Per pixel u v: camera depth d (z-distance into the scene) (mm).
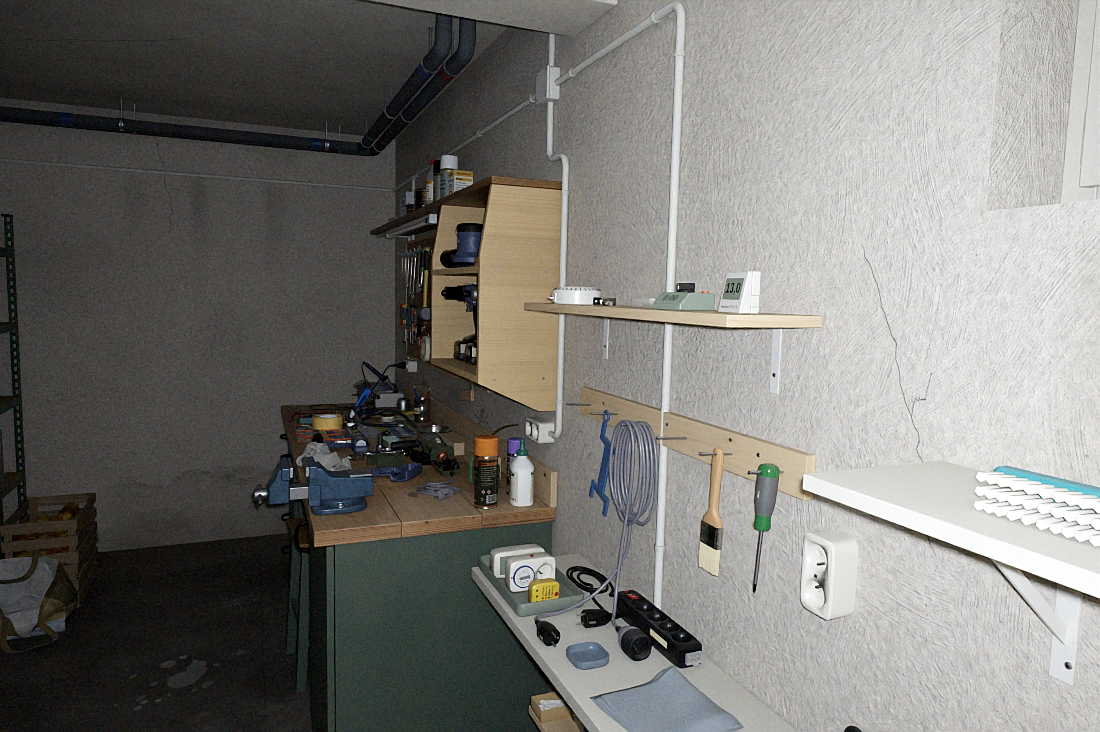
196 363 3810
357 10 2208
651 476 1448
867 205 981
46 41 2564
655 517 1511
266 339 3933
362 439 2577
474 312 2314
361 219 4065
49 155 3469
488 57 2502
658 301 1233
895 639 949
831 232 1042
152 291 3697
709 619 1337
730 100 1255
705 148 1325
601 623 1445
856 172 997
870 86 973
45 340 3538
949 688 876
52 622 3033
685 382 1398
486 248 1847
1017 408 793
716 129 1293
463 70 2783
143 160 3623
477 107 2630
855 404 1006
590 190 1773
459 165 2866
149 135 3472
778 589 1159
